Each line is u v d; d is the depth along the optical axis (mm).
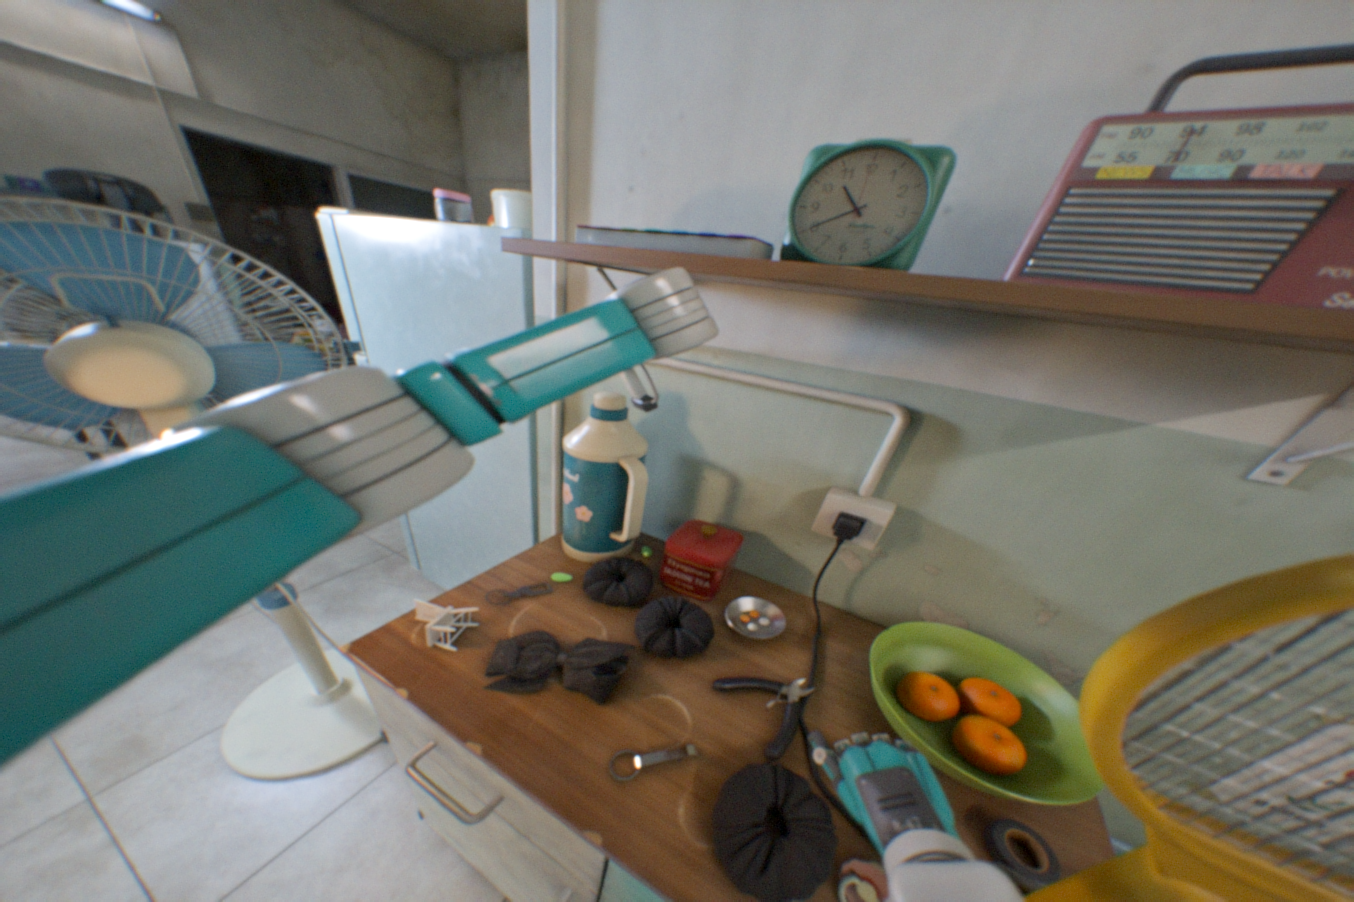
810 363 535
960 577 562
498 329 794
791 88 428
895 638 563
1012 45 349
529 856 516
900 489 550
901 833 220
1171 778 546
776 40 417
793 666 554
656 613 573
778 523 662
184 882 745
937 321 454
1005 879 183
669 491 740
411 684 468
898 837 213
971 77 368
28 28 2129
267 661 1152
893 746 271
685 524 676
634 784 401
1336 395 348
